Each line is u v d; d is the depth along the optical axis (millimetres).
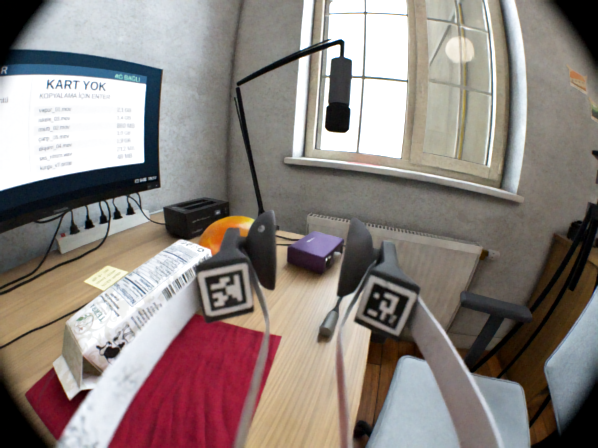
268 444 139
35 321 173
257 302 350
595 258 342
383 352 1018
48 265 313
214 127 1002
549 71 443
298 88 941
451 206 838
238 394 189
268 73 949
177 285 242
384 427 323
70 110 272
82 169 339
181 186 887
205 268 69
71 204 327
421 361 494
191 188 949
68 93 252
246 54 952
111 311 172
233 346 255
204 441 130
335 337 286
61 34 231
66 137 282
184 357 223
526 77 520
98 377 143
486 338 424
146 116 471
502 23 548
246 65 971
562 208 595
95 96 317
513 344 756
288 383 211
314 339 282
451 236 870
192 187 953
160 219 691
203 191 1030
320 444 142
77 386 112
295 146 1046
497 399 300
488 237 801
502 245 779
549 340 500
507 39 570
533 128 582
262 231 93
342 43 363
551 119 521
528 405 459
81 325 146
